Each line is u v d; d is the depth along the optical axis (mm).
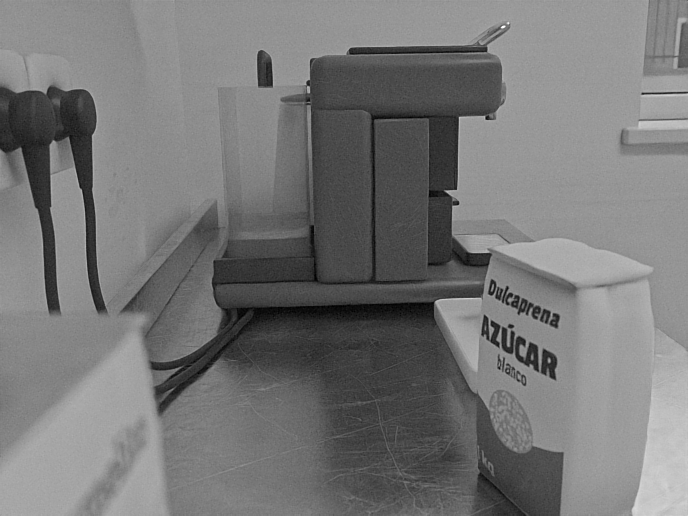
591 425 339
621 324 336
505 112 1206
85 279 667
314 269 720
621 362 339
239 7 1146
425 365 591
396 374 574
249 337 665
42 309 562
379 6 1155
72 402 105
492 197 1243
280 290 715
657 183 1248
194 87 1175
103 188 731
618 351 339
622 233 1269
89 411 111
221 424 496
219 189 1220
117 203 781
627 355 339
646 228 1268
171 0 1114
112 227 759
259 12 1150
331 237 701
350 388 550
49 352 121
